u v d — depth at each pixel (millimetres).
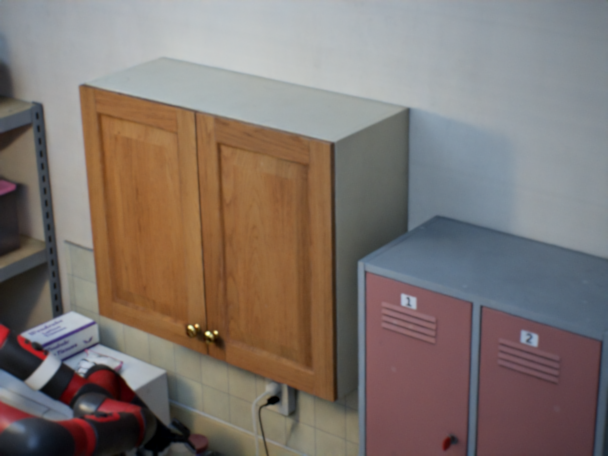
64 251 3872
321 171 2750
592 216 2731
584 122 2671
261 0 3094
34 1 3594
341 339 2915
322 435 3432
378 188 2899
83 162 3687
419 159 2959
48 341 3613
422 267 2710
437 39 2826
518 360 2569
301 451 3502
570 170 2728
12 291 4101
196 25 3249
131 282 3254
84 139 3187
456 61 2814
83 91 3132
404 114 2917
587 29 2600
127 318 3309
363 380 2847
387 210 2950
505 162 2820
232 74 3191
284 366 3011
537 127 2743
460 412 2706
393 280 2703
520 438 2631
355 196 2830
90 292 3843
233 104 2967
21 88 3750
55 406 3429
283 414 3499
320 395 2969
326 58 3030
